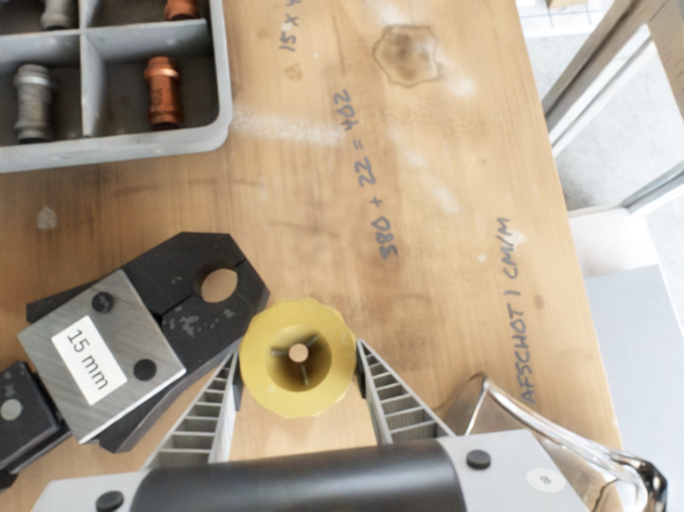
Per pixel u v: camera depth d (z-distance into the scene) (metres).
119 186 0.355
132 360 0.282
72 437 0.318
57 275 0.339
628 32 0.452
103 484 0.134
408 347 0.342
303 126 0.373
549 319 0.352
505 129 0.382
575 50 1.426
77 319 0.287
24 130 0.335
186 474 0.110
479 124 0.382
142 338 0.285
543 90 1.393
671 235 1.321
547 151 0.380
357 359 0.235
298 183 0.363
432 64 0.390
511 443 0.143
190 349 0.289
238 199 0.358
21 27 0.374
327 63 0.385
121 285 0.293
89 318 0.287
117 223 0.349
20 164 0.337
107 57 0.364
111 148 0.321
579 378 0.344
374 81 0.384
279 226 0.356
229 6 0.391
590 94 0.536
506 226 0.363
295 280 0.348
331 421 0.329
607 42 0.493
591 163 1.353
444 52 0.393
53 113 0.361
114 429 0.277
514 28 0.401
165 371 0.281
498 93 0.388
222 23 0.343
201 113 0.367
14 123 0.358
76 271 0.341
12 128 0.357
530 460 0.136
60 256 0.342
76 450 0.317
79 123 0.360
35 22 0.376
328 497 0.103
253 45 0.385
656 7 0.415
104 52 0.358
